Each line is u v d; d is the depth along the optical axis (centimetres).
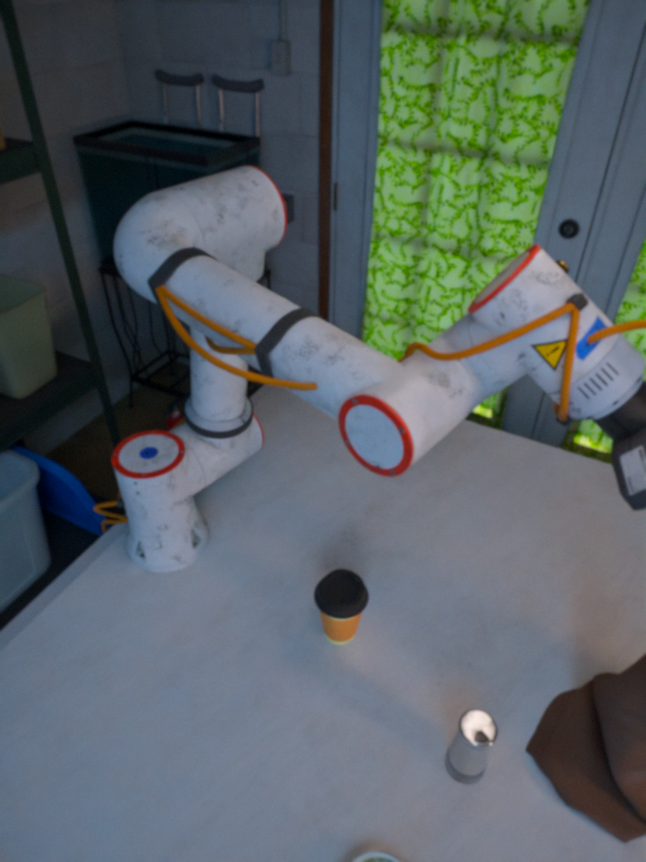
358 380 53.4
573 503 119.9
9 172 139.8
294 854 73.0
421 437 50.8
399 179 212.5
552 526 115.1
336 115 211.8
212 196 73.7
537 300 49.0
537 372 52.2
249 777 79.9
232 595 102.5
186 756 81.9
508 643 95.7
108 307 261.5
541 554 109.8
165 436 101.9
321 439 134.8
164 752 82.3
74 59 219.8
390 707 87.5
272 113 222.2
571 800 76.2
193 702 87.9
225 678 90.8
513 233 204.0
